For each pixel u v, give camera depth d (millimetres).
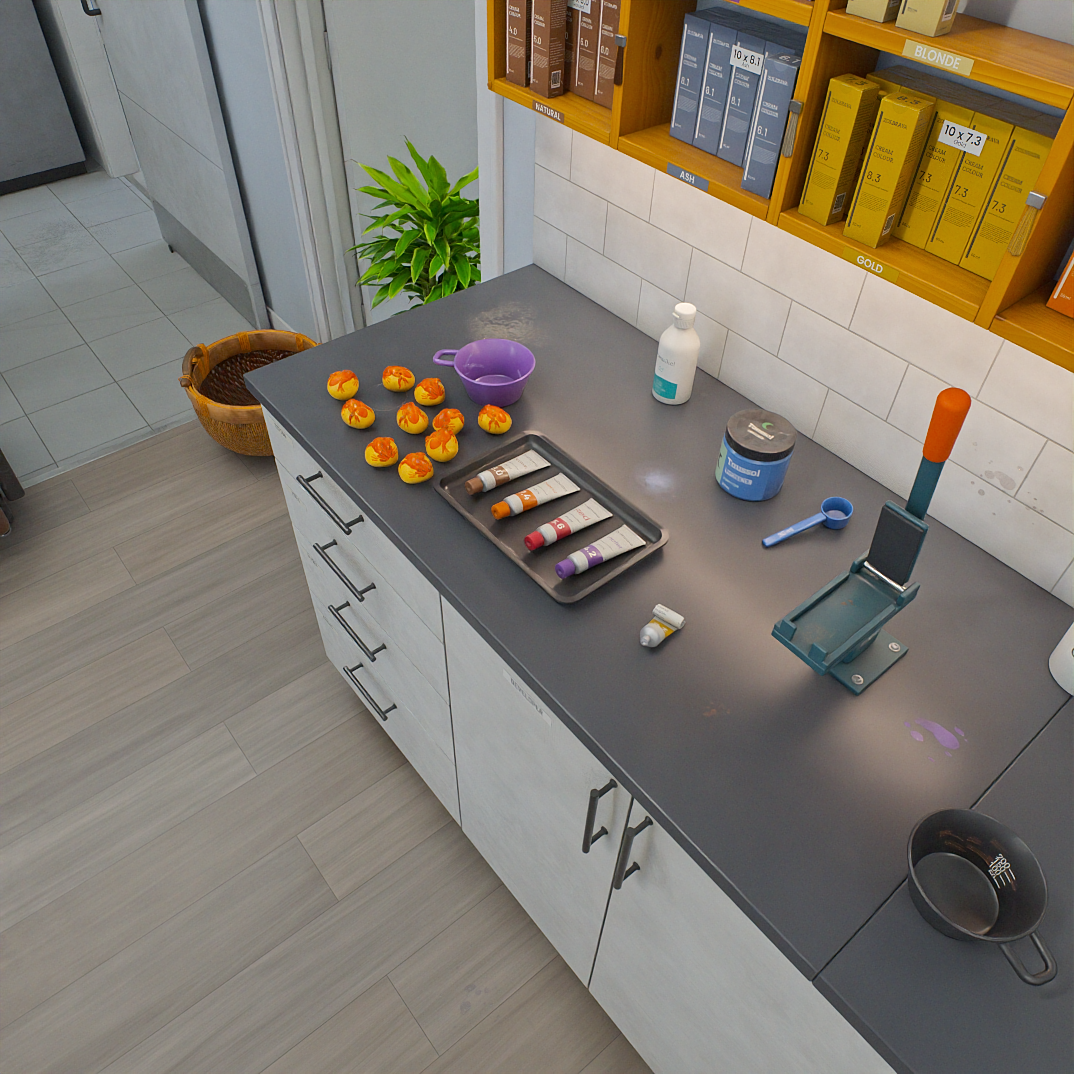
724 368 1404
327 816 1839
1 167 3775
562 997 1599
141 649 2133
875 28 840
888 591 968
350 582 1414
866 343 1166
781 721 970
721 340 1381
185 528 2430
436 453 1241
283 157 2412
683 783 914
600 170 1421
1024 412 1032
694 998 1112
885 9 837
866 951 796
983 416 1077
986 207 893
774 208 1033
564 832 1221
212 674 2086
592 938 1351
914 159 913
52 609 2213
